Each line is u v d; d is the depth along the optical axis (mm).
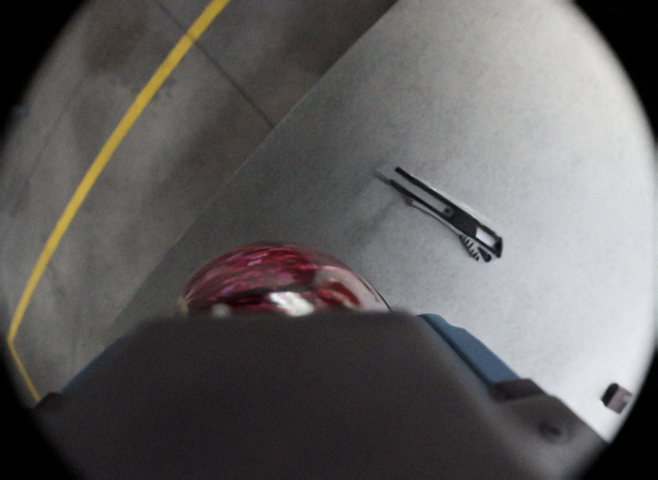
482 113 324
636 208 285
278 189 394
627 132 282
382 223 362
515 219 323
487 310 337
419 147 345
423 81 338
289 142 386
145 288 464
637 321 290
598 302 303
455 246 342
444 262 346
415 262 355
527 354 327
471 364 69
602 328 303
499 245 322
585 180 300
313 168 380
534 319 323
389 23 343
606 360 302
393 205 357
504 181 323
